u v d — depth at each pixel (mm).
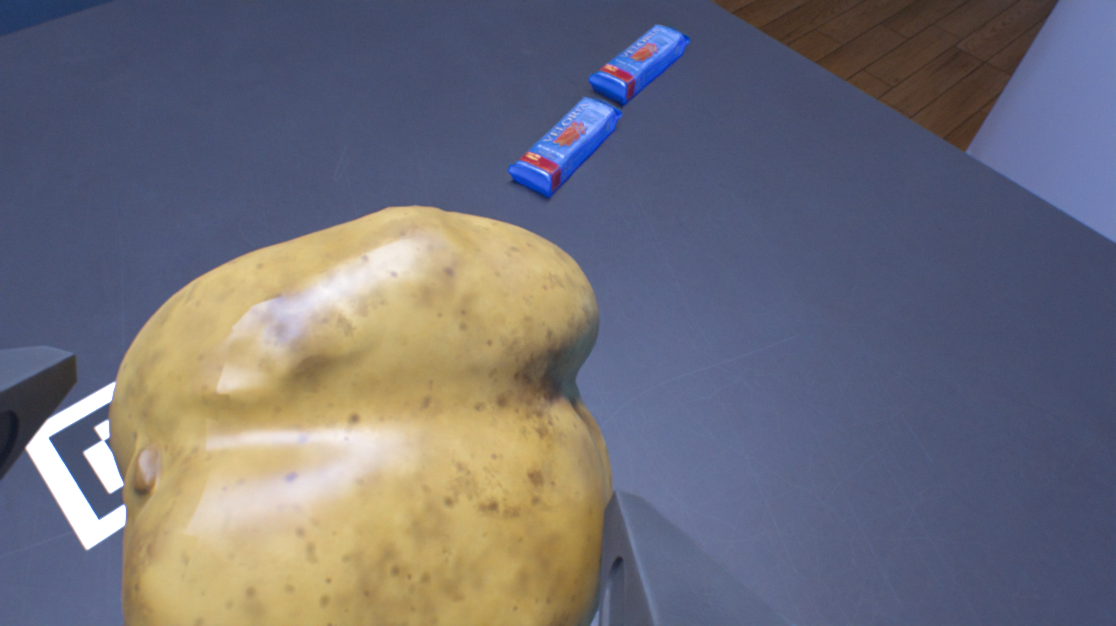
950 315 560
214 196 578
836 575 432
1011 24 2602
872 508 460
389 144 629
